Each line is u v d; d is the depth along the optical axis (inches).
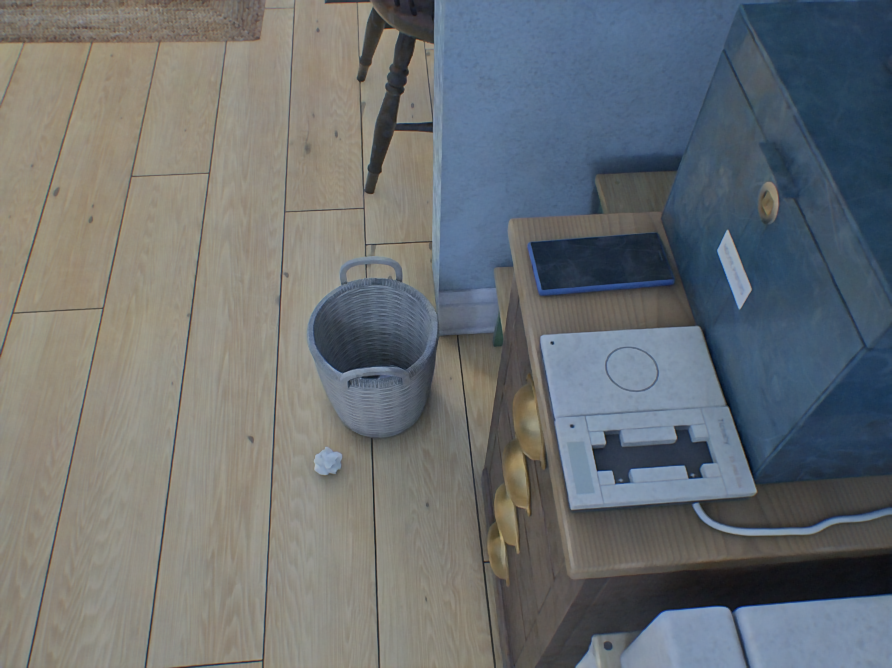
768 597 30.41
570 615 30.03
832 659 22.34
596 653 28.31
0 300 64.85
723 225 27.87
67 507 54.59
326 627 50.34
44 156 74.90
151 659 48.97
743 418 27.15
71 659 48.85
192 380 60.83
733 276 27.26
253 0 90.36
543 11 40.82
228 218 70.82
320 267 67.74
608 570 25.41
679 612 23.07
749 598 30.27
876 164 21.30
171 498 55.17
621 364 28.87
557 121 47.15
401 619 50.75
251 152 75.93
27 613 50.40
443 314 61.82
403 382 49.66
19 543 53.05
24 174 73.43
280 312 64.94
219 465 56.72
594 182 51.83
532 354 30.28
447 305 61.06
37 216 70.39
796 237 22.90
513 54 42.88
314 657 49.27
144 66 83.26
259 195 72.59
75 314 64.23
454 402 60.25
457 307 61.19
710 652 22.37
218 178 73.75
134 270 67.05
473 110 45.89
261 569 52.41
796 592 30.13
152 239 69.14
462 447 58.04
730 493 26.00
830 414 22.82
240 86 81.70
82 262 67.45
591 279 31.83
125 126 77.69
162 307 64.84
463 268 58.27
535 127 47.40
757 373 25.89
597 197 53.08
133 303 65.00
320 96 81.07
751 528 26.21
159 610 50.70
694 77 45.29
